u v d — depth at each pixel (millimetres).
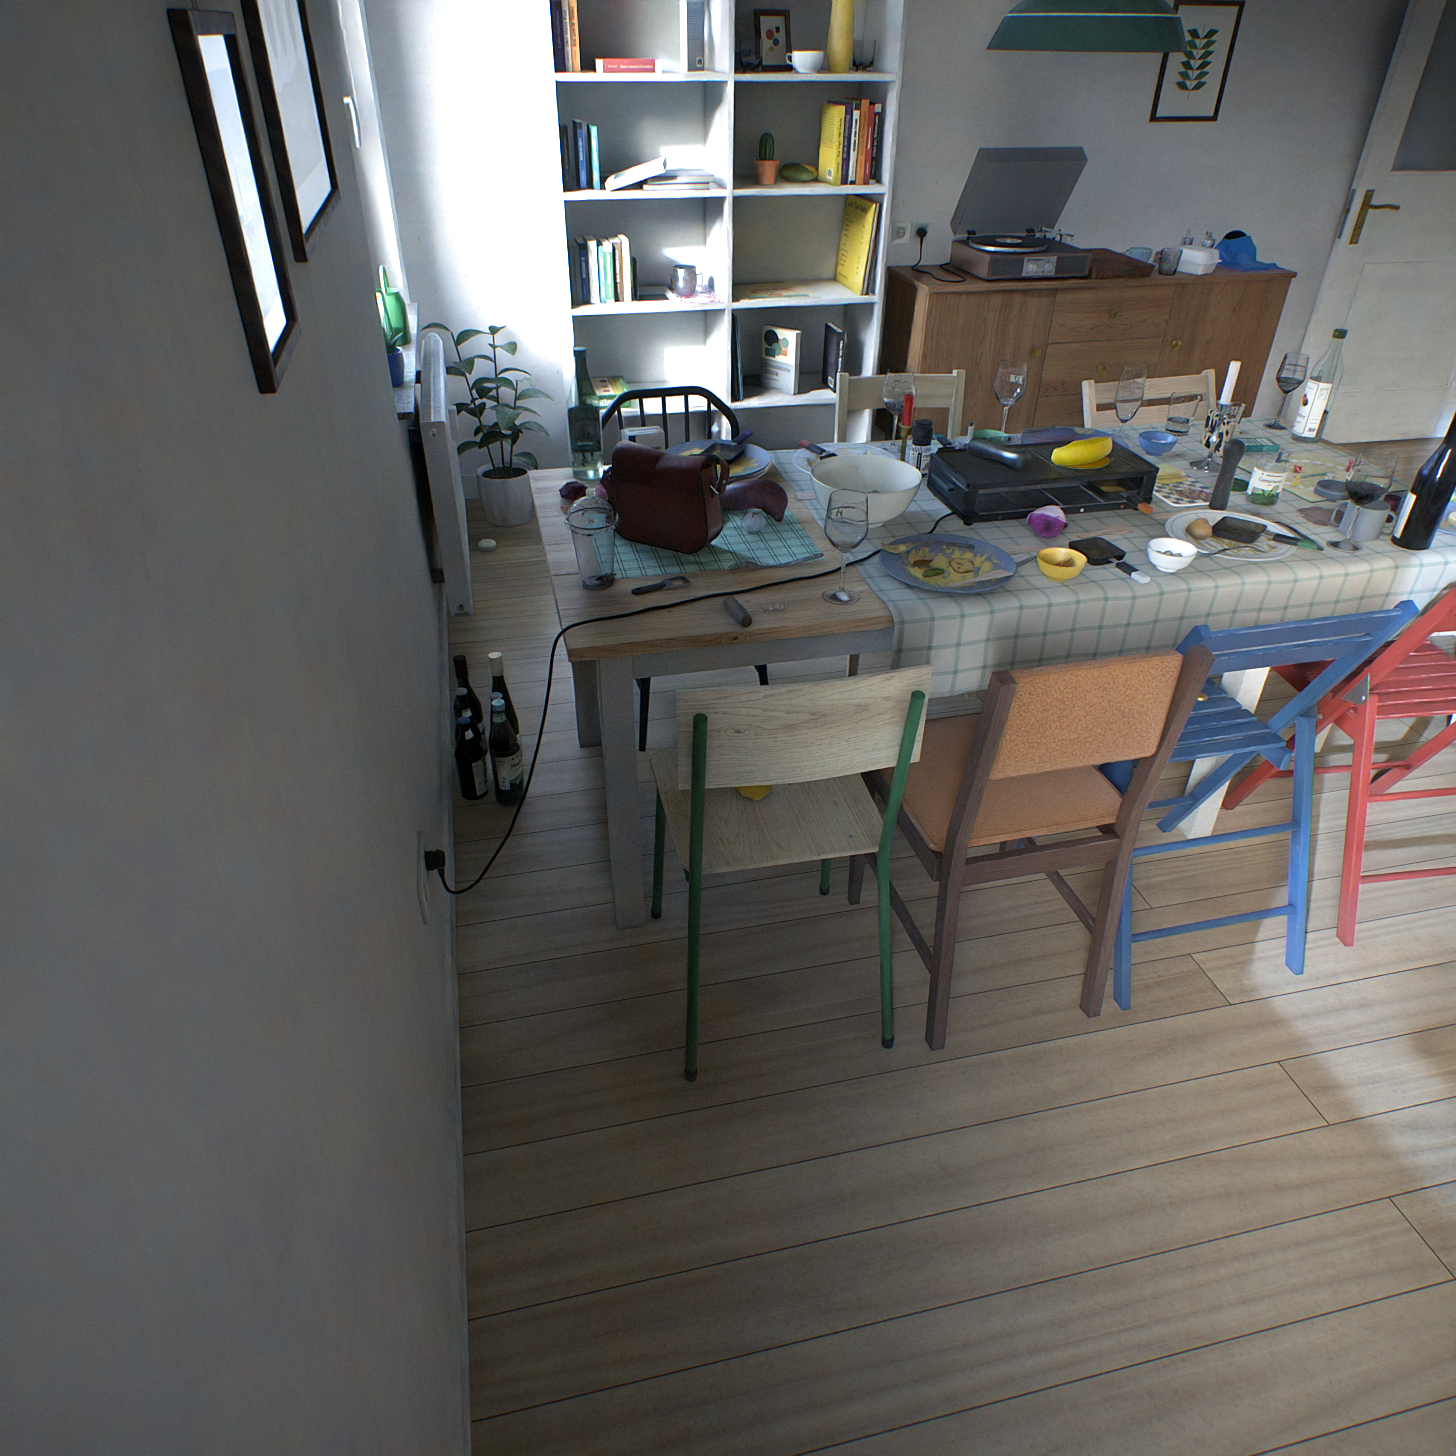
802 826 1874
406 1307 1150
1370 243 4469
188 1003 584
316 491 1239
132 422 614
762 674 2836
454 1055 1899
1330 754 2862
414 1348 1167
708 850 1817
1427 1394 1515
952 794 1926
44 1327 388
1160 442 2591
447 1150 1711
